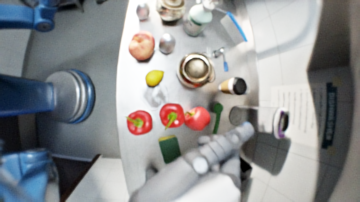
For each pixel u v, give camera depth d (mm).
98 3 1002
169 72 384
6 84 236
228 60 457
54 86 686
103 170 784
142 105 359
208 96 426
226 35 459
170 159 351
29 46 682
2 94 211
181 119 323
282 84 335
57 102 698
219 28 449
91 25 1002
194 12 297
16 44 490
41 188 67
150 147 364
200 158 93
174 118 324
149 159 362
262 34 399
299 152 243
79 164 952
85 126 1009
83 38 982
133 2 340
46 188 77
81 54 987
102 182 629
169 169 89
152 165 364
